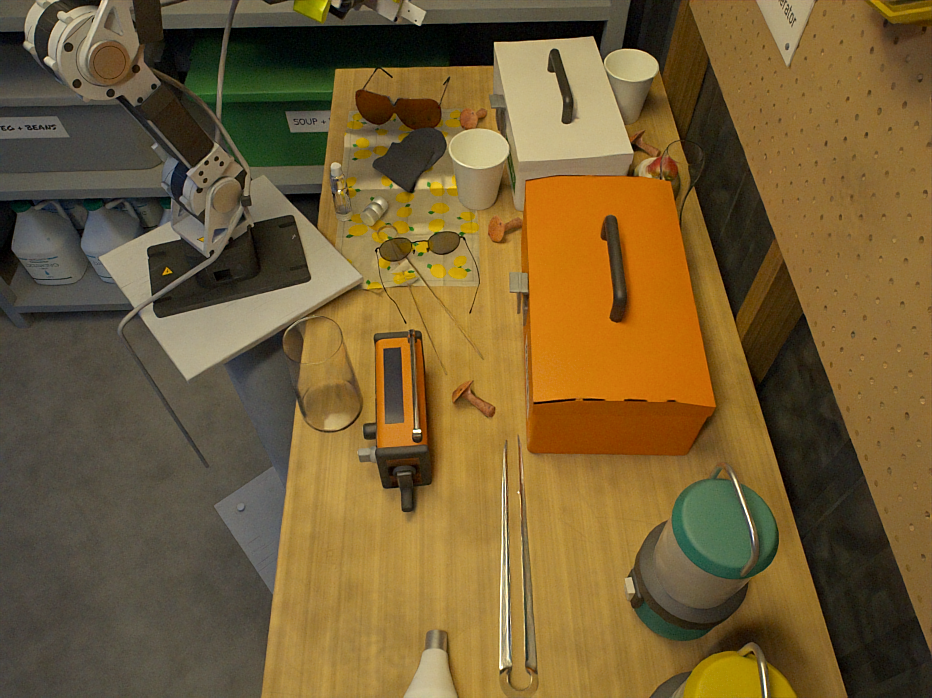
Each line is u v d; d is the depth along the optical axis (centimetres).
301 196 228.2
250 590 168.4
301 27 166.7
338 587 81.3
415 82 133.8
